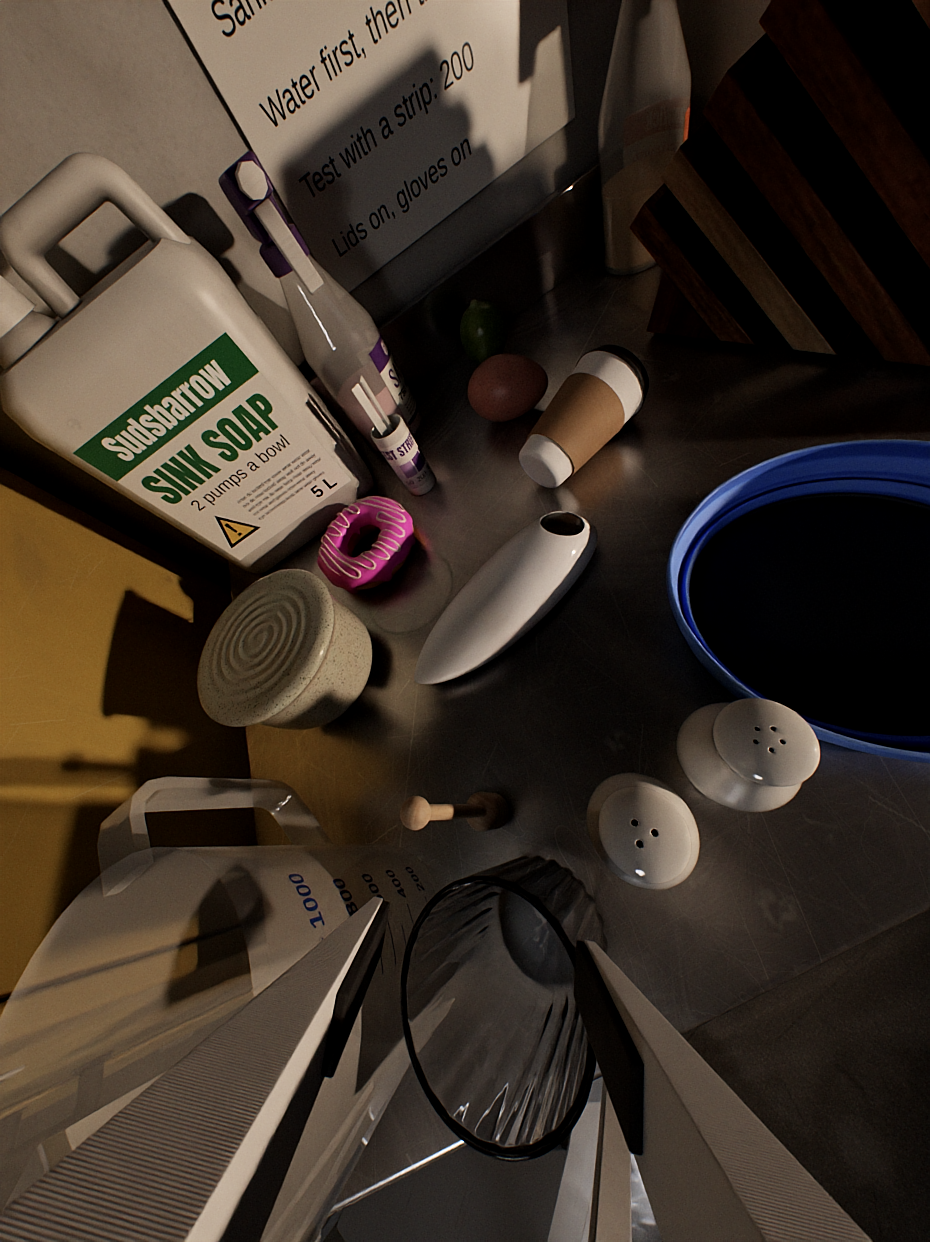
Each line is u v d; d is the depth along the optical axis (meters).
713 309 0.314
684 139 0.347
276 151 0.318
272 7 0.272
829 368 0.283
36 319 0.267
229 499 0.356
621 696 0.238
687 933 0.181
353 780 0.282
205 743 0.387
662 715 0.225
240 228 0.343
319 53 0.293
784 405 0.284
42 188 0.232
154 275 0.245
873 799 0.177
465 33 0.315
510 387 0.349
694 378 0.328
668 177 0.272
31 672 0.290
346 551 0.369
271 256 0.302
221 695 0.254
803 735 0.137
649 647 0.244
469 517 0.356
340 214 0.360
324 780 0.292
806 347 0.289
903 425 0.245
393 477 0.429
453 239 0.412
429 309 0.436
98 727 0.309
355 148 0.334
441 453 0.415
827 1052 0.654
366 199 0.360
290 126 0.312
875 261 0.237
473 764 0.254
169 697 0.381
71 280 0.324
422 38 0.308
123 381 0.268
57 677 0.304
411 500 0.400
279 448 0.342
